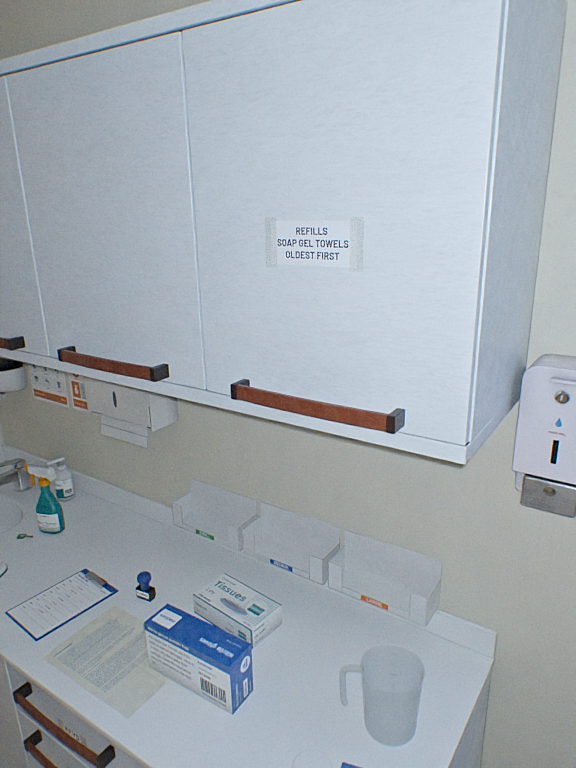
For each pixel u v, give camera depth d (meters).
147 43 0.914
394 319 0.800
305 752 1.049
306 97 0.784
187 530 1.635
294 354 0.916
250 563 1.604
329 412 0.857
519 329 0.955
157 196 0.991
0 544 1.722
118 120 0.995
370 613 1.399
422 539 1.288
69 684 1.211
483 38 0.644
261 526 1.572
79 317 1.213
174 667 1.196
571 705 1.190
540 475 0.994
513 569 1.181
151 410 1.555
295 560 1.483
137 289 1.085
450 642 1.301
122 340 1.152
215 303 0.982
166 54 0.898
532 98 0.788
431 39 0.675
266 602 1.364
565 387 0.932
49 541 1.732
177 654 1.176
